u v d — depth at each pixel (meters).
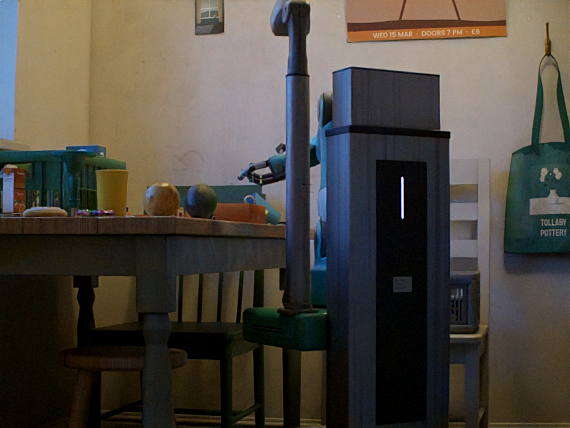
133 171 3.615
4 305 3.052
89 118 3.658
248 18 3.542
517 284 3.318
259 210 2.751
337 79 2.339
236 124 3.539
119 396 3.601
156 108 3.604
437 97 2.381
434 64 3.399
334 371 2.304
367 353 2.267
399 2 3.424
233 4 3.555
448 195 2.368
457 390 3.349
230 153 3.540
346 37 3.466
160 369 2.073
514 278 3.321
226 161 3.543
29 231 2.087
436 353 2.343
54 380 3.366
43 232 2.080
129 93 3.628
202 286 3.435
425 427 2.326
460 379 3.348
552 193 3.264
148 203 2.171
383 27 3.433
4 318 3.050
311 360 3.458
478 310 3.080
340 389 2.280
